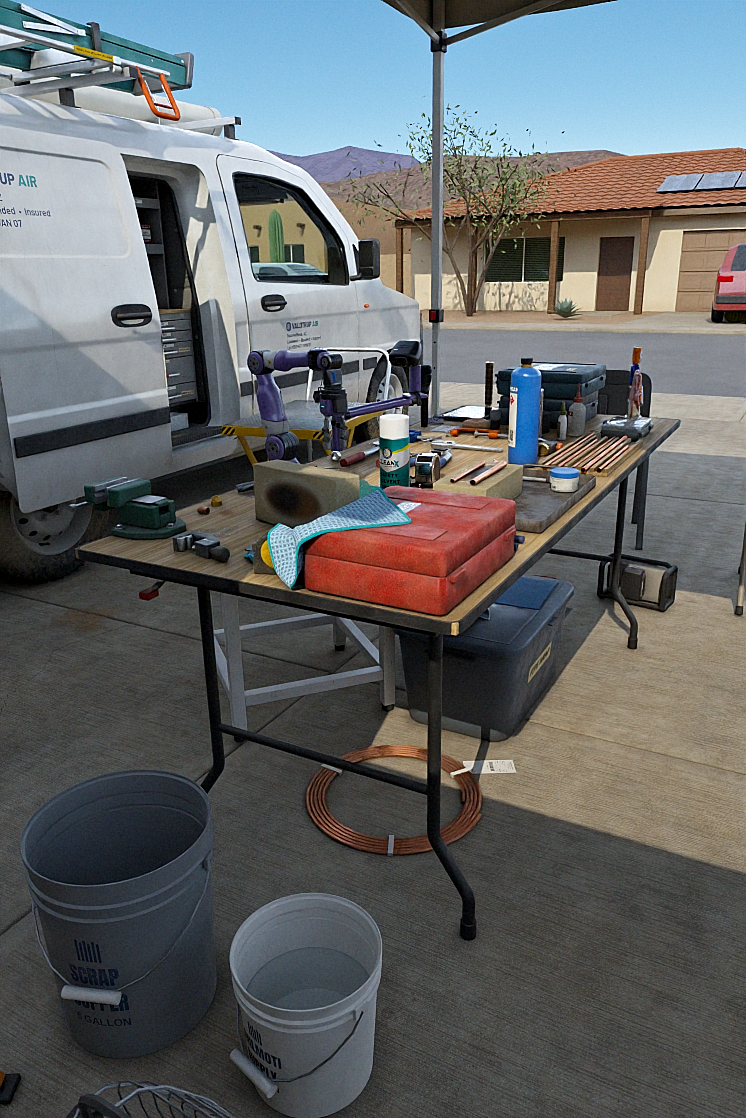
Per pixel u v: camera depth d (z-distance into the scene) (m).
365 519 1.257
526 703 2.313
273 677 2.593
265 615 3.064
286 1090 1.218
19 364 2.876
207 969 1.399
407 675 2.273
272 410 2.218
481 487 1.592
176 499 4.667
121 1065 1.327
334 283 4.938
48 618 3.069
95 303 3.138
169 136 3.817
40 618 3.070
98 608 3.153
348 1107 1.254
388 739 2.239
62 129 3.280
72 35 3.156
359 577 1.209
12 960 1.534
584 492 1.768
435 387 3.291
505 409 2.584
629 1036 1.362
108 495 1.558
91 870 1.487
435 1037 1.366
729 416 6.960
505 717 2.183
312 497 1.509
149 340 3.403
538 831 1.863
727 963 1.502
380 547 1.176
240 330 4.213
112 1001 1.253
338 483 1.466
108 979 1.272
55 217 2.993
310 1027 1.162
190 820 1.468
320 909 1.364
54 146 3.001
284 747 1.652
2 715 2.394
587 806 1.946
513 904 1.650
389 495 1.400
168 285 4.255
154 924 1.261
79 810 1.447
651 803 1.953
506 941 1.559
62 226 3.018
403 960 1.520
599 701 2.417
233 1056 1.242
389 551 1.170
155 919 1.259
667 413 7.151
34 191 2.919
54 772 2.114
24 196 2.883
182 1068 1.320
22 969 1.514
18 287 2.847
